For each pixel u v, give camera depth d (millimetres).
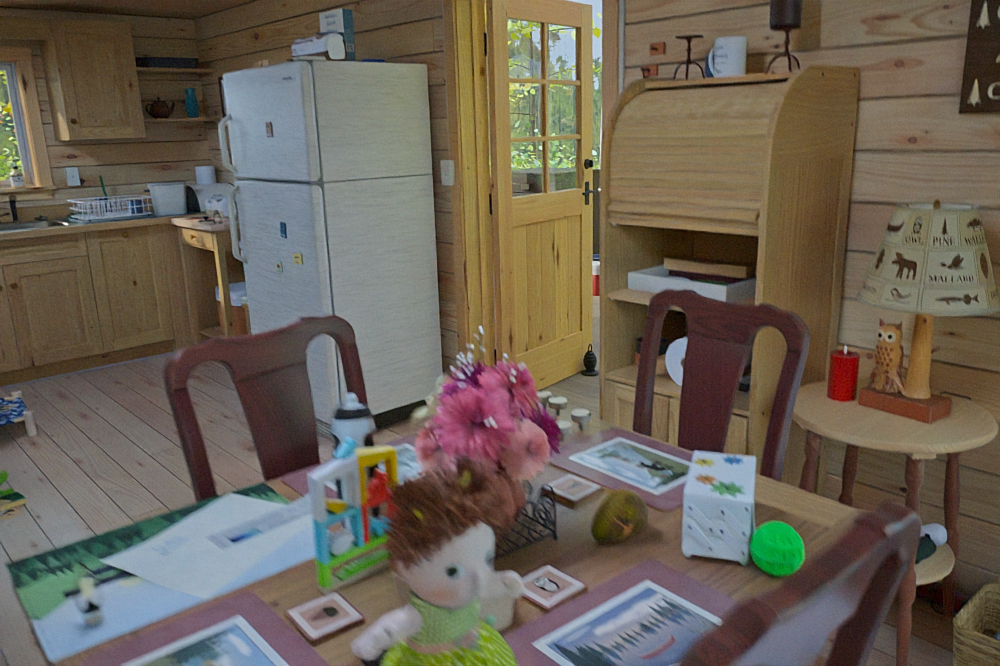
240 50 5089
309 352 3624
